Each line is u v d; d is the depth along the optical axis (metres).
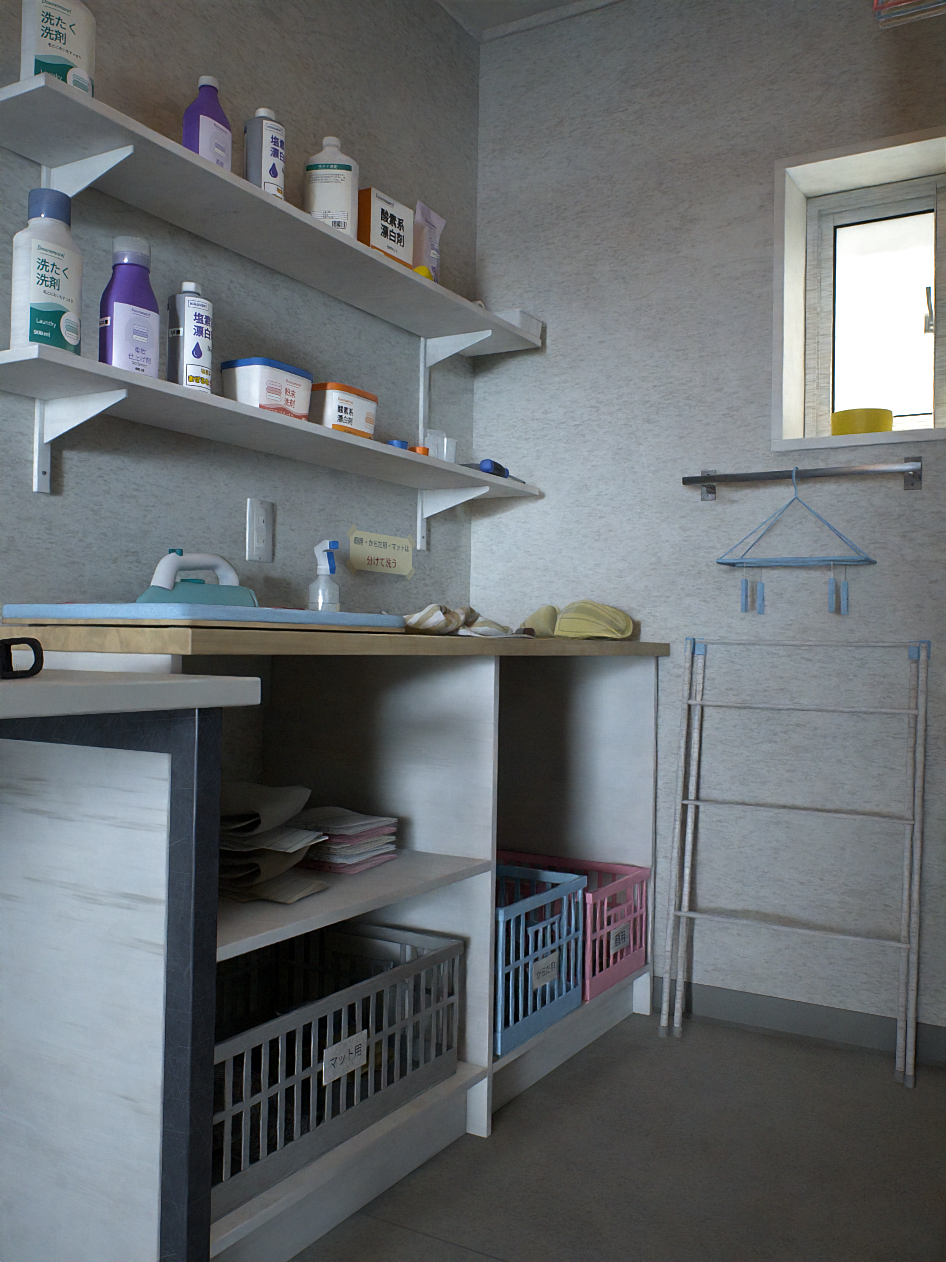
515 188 2.796
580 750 2.621
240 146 2.092
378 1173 1.674
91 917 1.306
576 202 2.708
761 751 2.443
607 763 2.586
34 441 1.698
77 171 1.680
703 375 2.533
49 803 1.348
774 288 2.444
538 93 2.770
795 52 2.447
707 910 2.495
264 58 2.149
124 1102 1.270
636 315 2.621
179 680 1.028
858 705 2.342
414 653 1.626
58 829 1.339
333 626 1.540
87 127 1.569
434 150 2.676
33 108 1.516
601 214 2.674
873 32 2.364
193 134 1.820
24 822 1.370
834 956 2.353
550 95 2.753
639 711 2.549
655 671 2.538
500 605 2.785
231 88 2.071
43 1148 1.337
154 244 1.909
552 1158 1.806
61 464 1.745
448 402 2.736
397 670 1.993
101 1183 1.285
